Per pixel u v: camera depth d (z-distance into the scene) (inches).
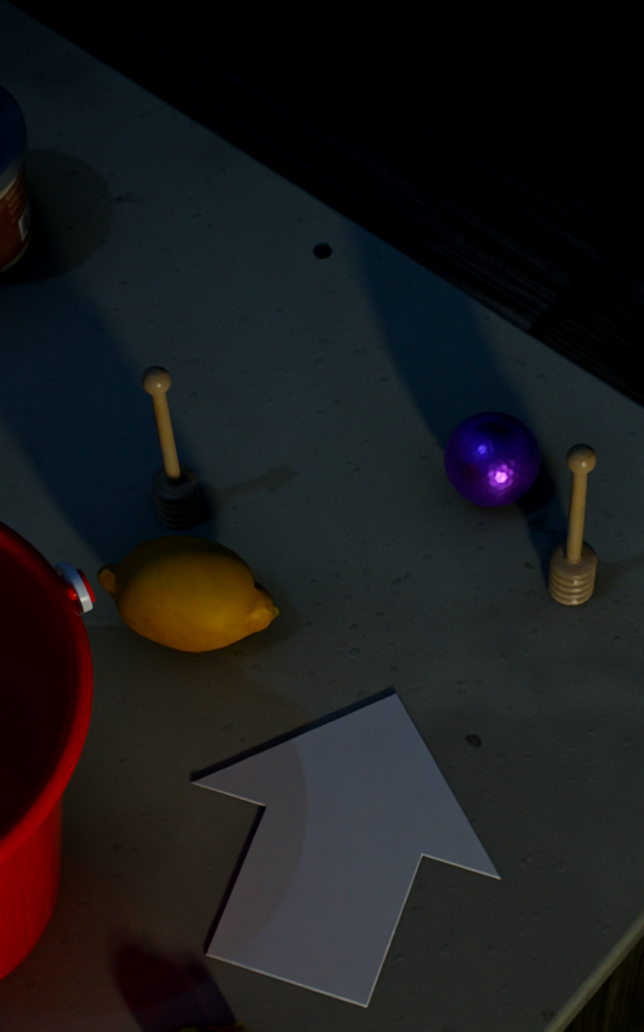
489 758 40.13
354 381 44.33
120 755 40.43
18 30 49.35
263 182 46.95
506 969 38.15
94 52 94.62
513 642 41.29
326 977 38.15
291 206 46.60
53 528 42.89
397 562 42.23
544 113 92.03
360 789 39.87
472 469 41.59
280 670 41.17
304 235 46.21
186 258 46.02
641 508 42.62
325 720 40.63
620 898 38.71
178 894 39.05
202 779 40.08
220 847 39.46
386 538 42.50
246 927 38.65
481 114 92.13
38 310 45.49
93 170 47.28
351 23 94.90
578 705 40.59
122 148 47.55
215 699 40.93
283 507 42.93
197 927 38.73
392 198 90.10
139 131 47.77
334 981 38.10
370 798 39.78
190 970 38.35
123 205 46.78
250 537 42.62
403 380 44.30
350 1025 37.76
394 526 42.63
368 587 41.98
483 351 44.58
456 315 45.05
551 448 43.38
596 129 91.79
